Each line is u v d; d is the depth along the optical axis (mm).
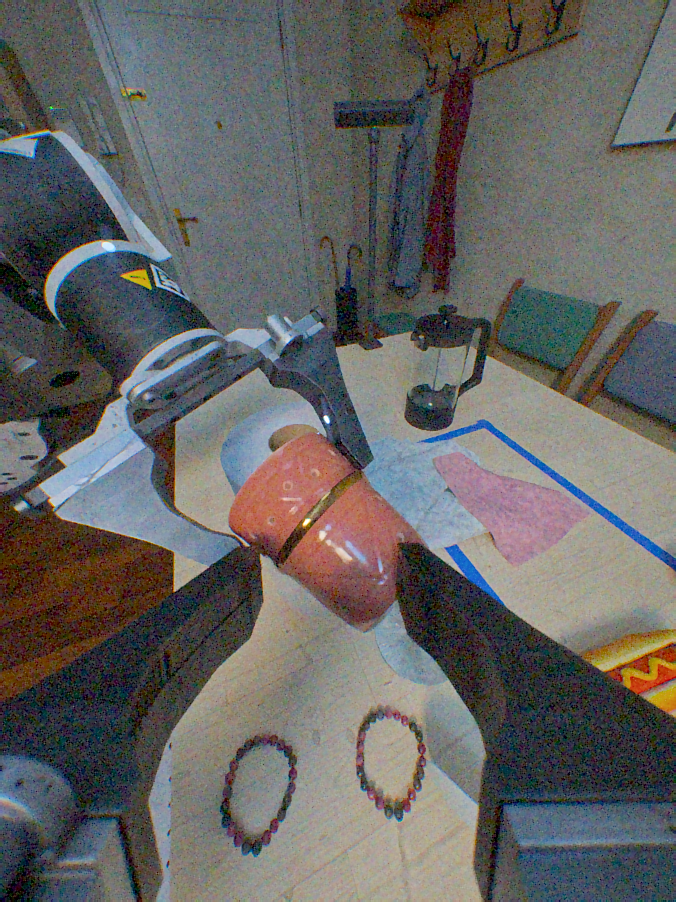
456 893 223
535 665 67
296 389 188
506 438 599
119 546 1394
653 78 815
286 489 135
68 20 1570
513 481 495
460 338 498
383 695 309
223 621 95
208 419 694
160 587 1241
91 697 61
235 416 698
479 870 52
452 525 431
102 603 1203
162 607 86
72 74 1666
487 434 611
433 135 1556
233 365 164
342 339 2951
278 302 2754
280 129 2086
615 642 308
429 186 1577
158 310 134
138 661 69
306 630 357
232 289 2558
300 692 314
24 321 156
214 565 107
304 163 2224
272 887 229
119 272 132
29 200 128
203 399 162
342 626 358
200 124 1941
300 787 265
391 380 792
